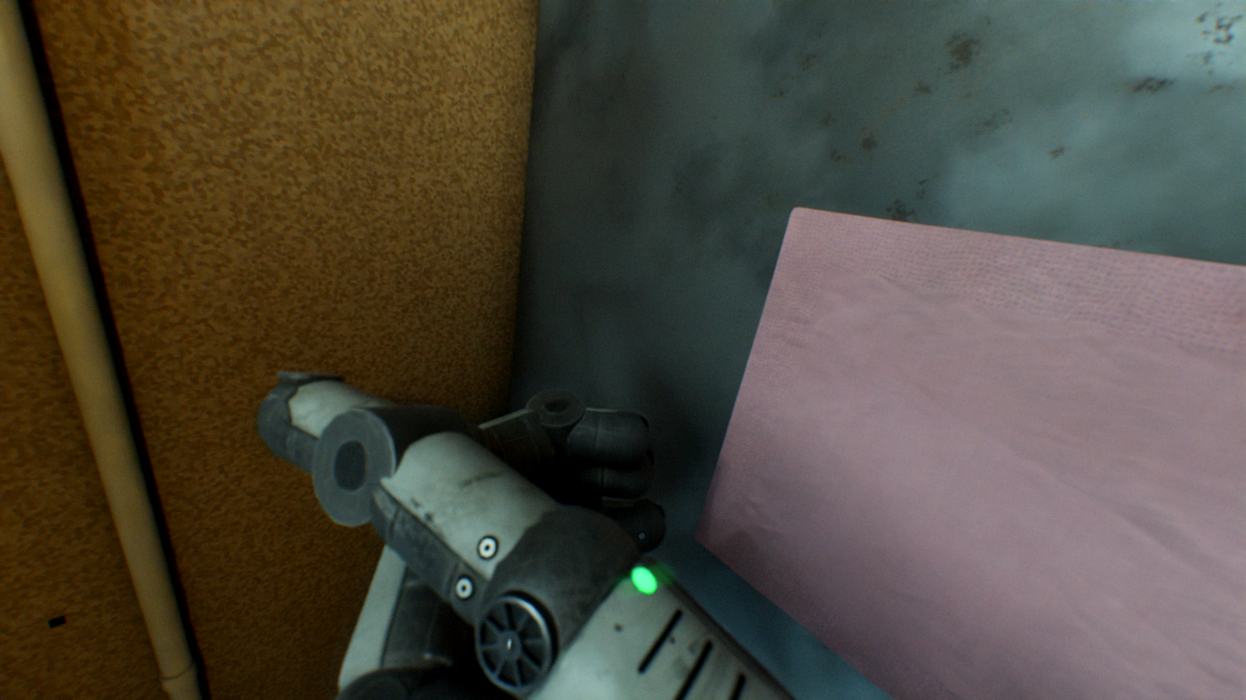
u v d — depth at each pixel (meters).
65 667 0.337
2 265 0.252
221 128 0.294
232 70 0.288
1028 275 0.191
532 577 0.086
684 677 0.077
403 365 0.439
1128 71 0.165
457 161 0.406
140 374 0.308
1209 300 0.158
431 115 0.378
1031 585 0.205
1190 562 0.169
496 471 0.109
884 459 0.243
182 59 0.272
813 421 0.269
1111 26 0.166
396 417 0.113
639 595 0.086
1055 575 0.198
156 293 0.300
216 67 0.283
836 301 0.250
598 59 0.359
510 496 0.102
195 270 0.309
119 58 0.255
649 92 0.326
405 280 0.411
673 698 0.074
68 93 0.247
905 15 0.211
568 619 0.082
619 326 0.384
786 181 0.262
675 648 0.081
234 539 0.388
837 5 0.231
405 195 0.386
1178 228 0.161
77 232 0.257
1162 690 0.179
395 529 0.100
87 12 0.242
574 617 0.082
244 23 0.284
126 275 0.287
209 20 0.274
